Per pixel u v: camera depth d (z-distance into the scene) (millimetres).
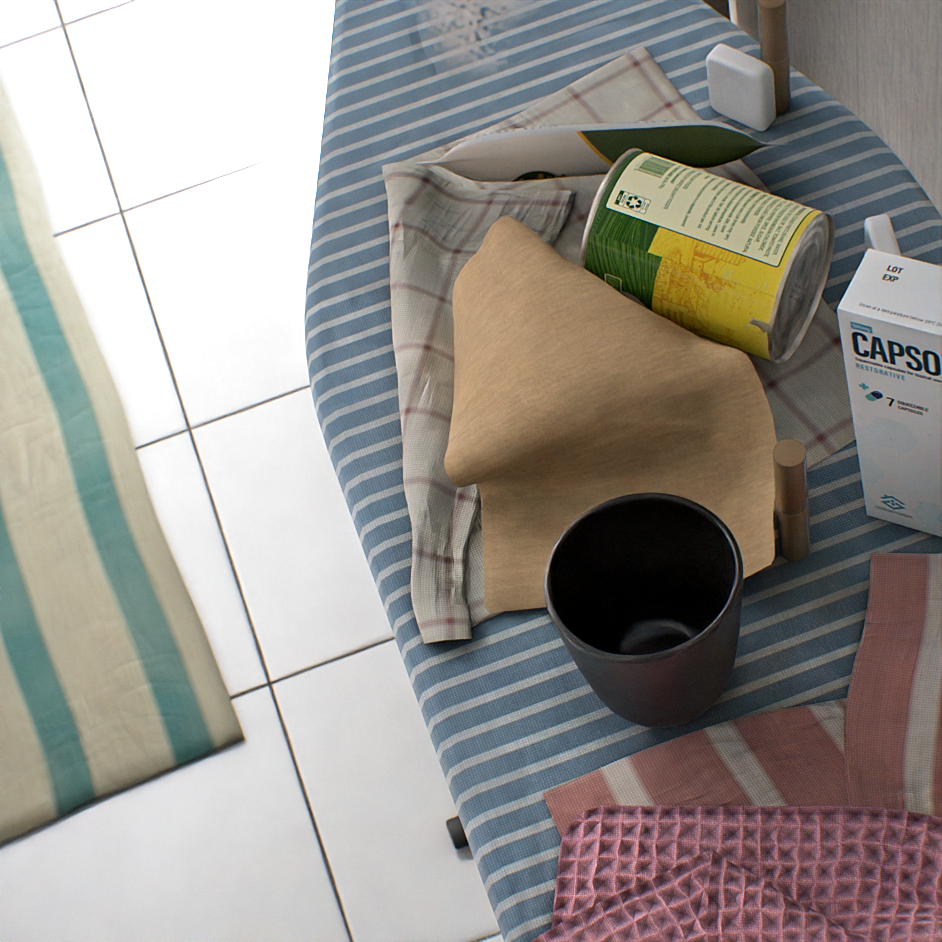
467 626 1057
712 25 1257
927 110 1414
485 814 1012
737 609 961
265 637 2057
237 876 1929
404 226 1186
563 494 1092
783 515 1029
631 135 1126
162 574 2103
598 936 964
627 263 1081
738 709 1022
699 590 1022
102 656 2063
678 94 1231
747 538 1041
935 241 1151
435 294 1170
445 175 1223
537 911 982
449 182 1213
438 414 1120
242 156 2389
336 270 1199
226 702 2017
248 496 2146
